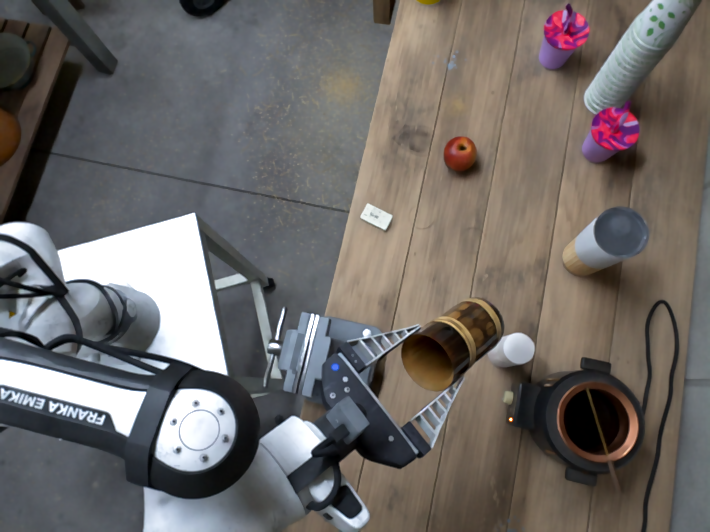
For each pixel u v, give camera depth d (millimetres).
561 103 1123
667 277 1027
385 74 1168
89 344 504
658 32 860
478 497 964
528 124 1118
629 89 1011
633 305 1020
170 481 397
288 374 913
